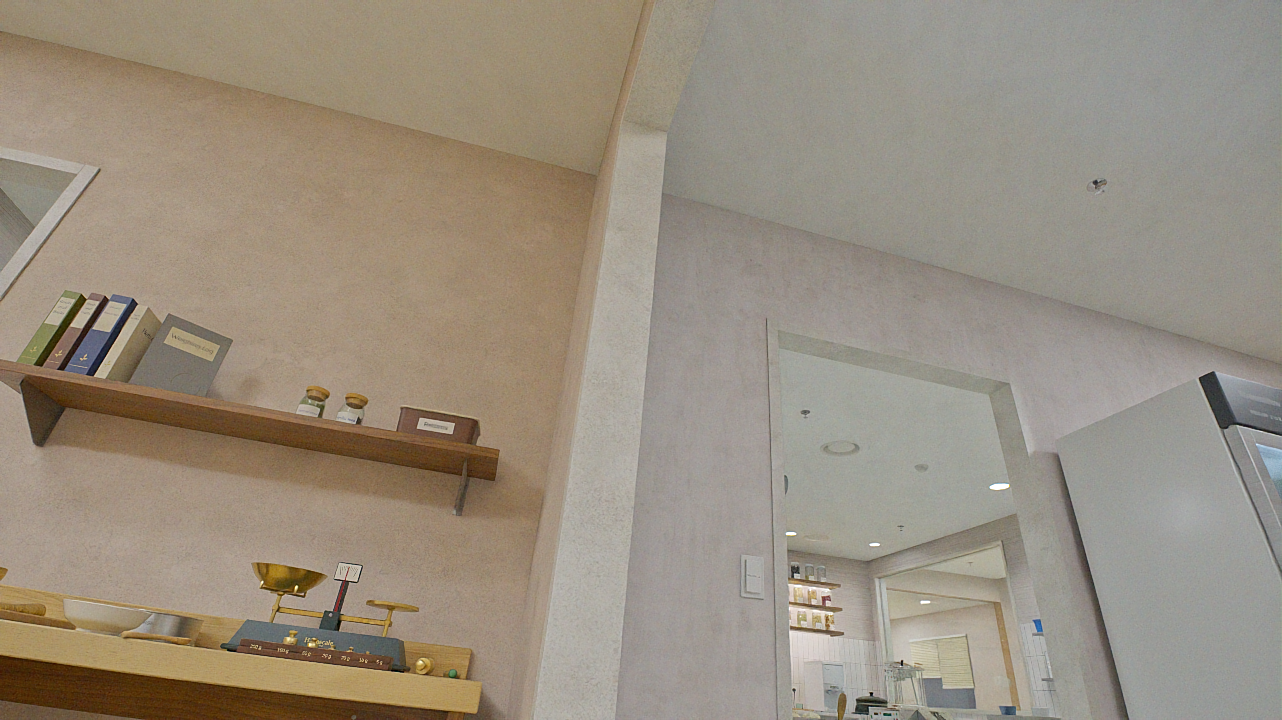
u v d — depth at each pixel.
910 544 6.605
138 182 1.784
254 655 0.941
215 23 1.858
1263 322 2.706
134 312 1.415
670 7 1.185
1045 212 2.261
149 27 1.882
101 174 1.764
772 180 2.252
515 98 2.030
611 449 1.013
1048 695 4.690
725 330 2.103
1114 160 2.022
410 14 1.794
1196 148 1.944
